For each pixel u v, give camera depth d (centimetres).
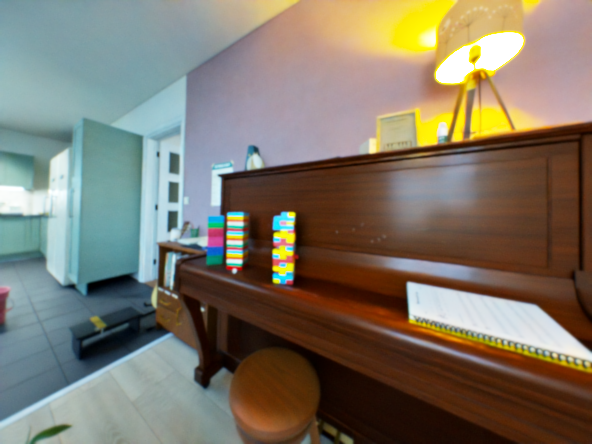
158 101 251.7
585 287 46.6
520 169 53.8
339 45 121.9
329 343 54.1
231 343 113.7
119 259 248.6
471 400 38.3
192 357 131.6
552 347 36.6
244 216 86.7
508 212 54.9
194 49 183.1
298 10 138.9
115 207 244.6
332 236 82.5
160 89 245.4
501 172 55.8
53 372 117.6
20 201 392.9
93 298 214.3
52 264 275.6
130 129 299.6
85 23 159.3
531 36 78.5
